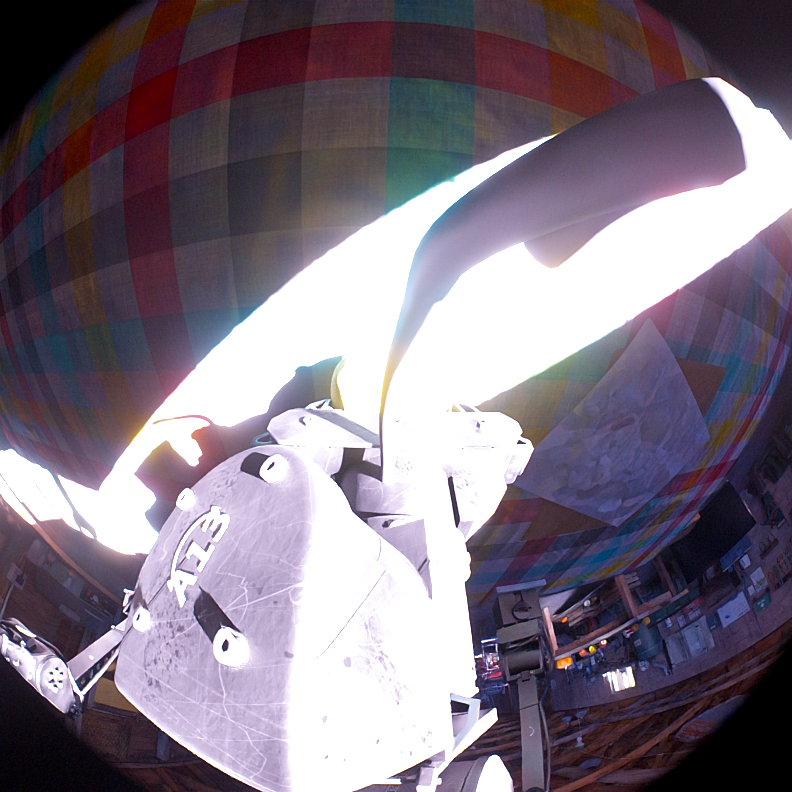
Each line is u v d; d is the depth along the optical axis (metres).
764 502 1.515
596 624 4.068
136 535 0.449
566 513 0.358
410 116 0.136
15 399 0.253
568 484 0.319
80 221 0.141
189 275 0.189
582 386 0.246
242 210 0.167
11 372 0.221
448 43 0.100
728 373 0.234
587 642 1.912
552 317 0.211
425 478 0.129
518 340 0.223
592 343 0.222
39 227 0.125
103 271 0.174
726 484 1.649
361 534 0.055
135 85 0.081
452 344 0.225
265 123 0.133
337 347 0.226
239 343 0.222
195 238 0.173
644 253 0.174
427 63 0.111
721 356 0.221
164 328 0.211
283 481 0.051
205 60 0.089
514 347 0.226
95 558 0.701
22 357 0.209
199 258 0.182
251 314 0.210
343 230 0.179
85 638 0.678
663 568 1.784
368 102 0.130
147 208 0.153
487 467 0.143
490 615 2.824
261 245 0.182
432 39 0.098
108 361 0.225
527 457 0.166
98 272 0.174
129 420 0.268
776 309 0.169
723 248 0.152
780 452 1.431
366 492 0.121
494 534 0.376
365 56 0.108
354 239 0.183
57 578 0.503
